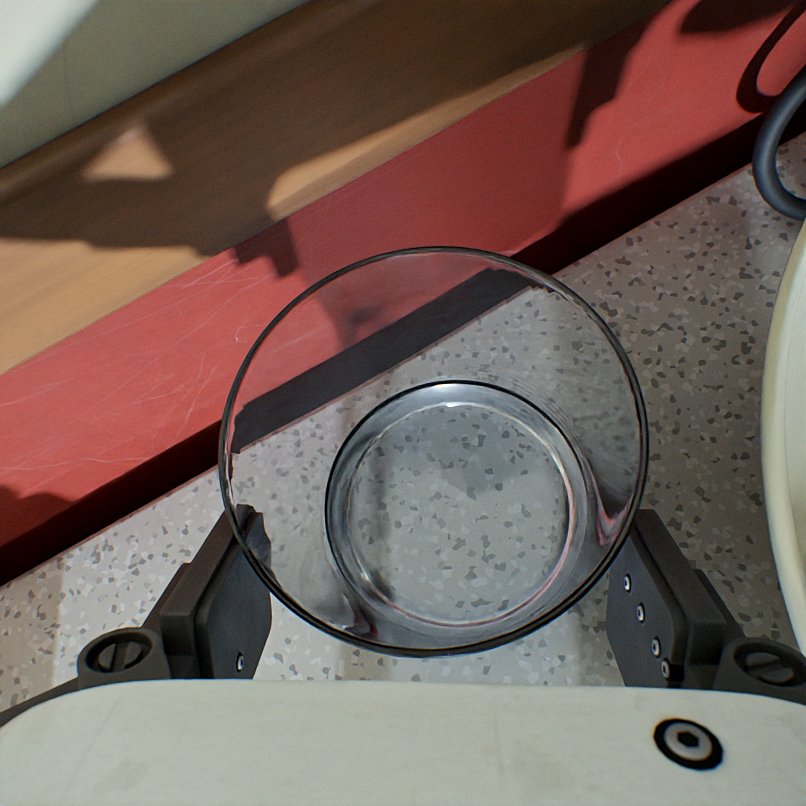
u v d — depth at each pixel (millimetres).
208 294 188
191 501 238
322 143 151
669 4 181
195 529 235
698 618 105
